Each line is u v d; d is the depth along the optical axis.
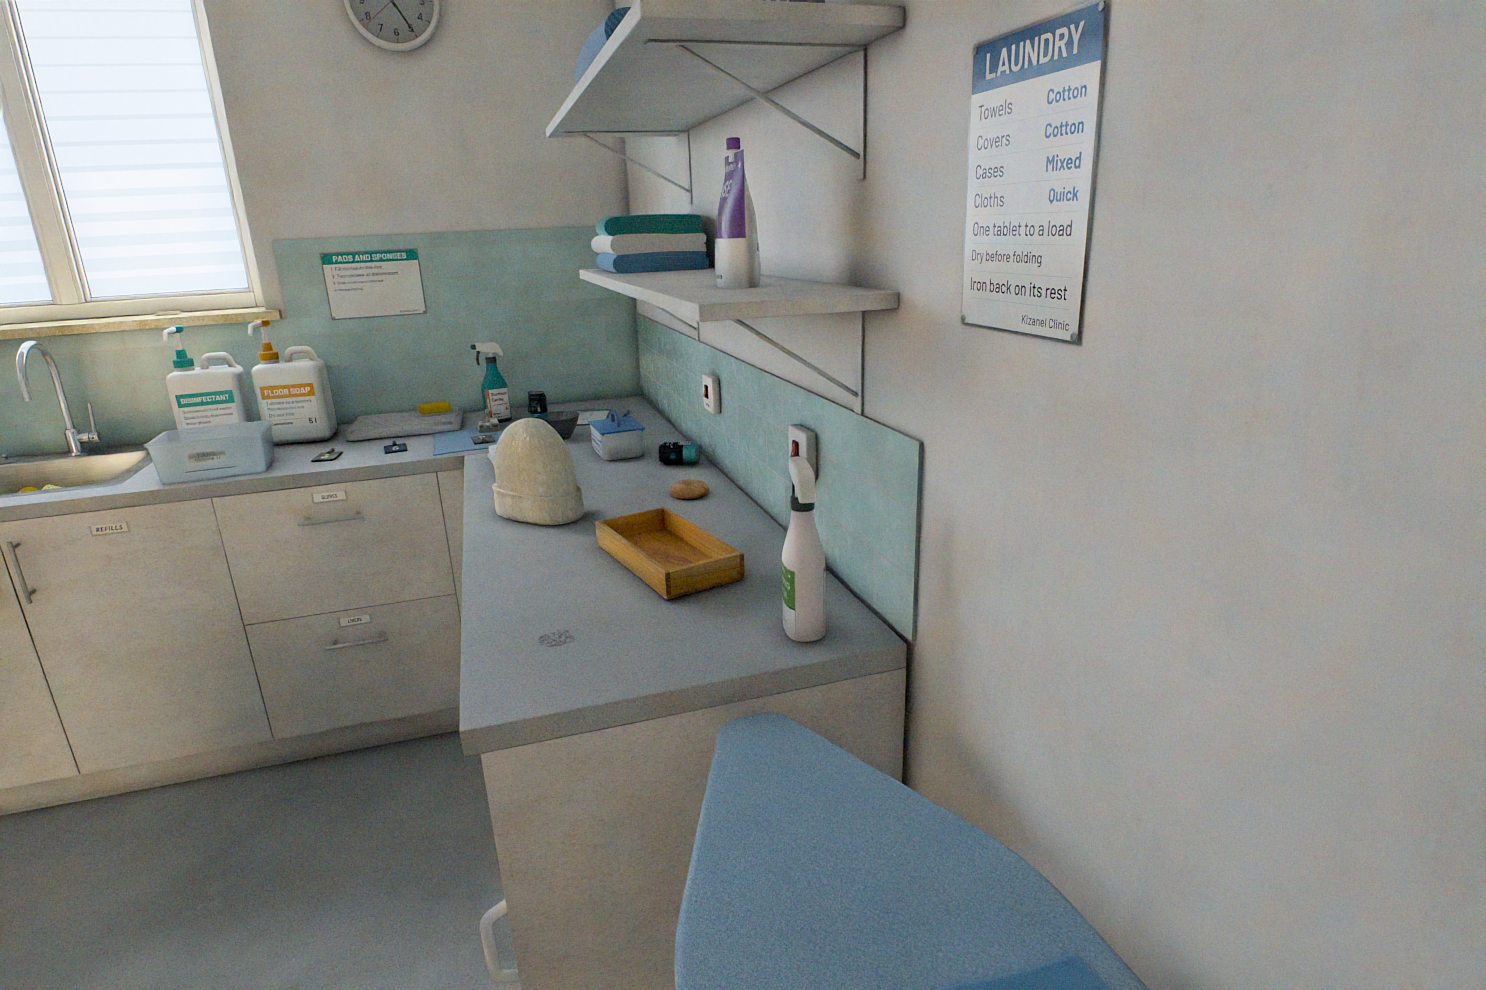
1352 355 0.531
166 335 2.265
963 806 1.114
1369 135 0.501
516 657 1.189
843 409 1.310
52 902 1.957
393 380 2.772
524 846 1.093
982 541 0.986
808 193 1.348
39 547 2.052
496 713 1.051
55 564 2.074
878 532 1.245
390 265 2.663
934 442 1.065
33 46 2.378
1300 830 0.613
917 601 1.167
